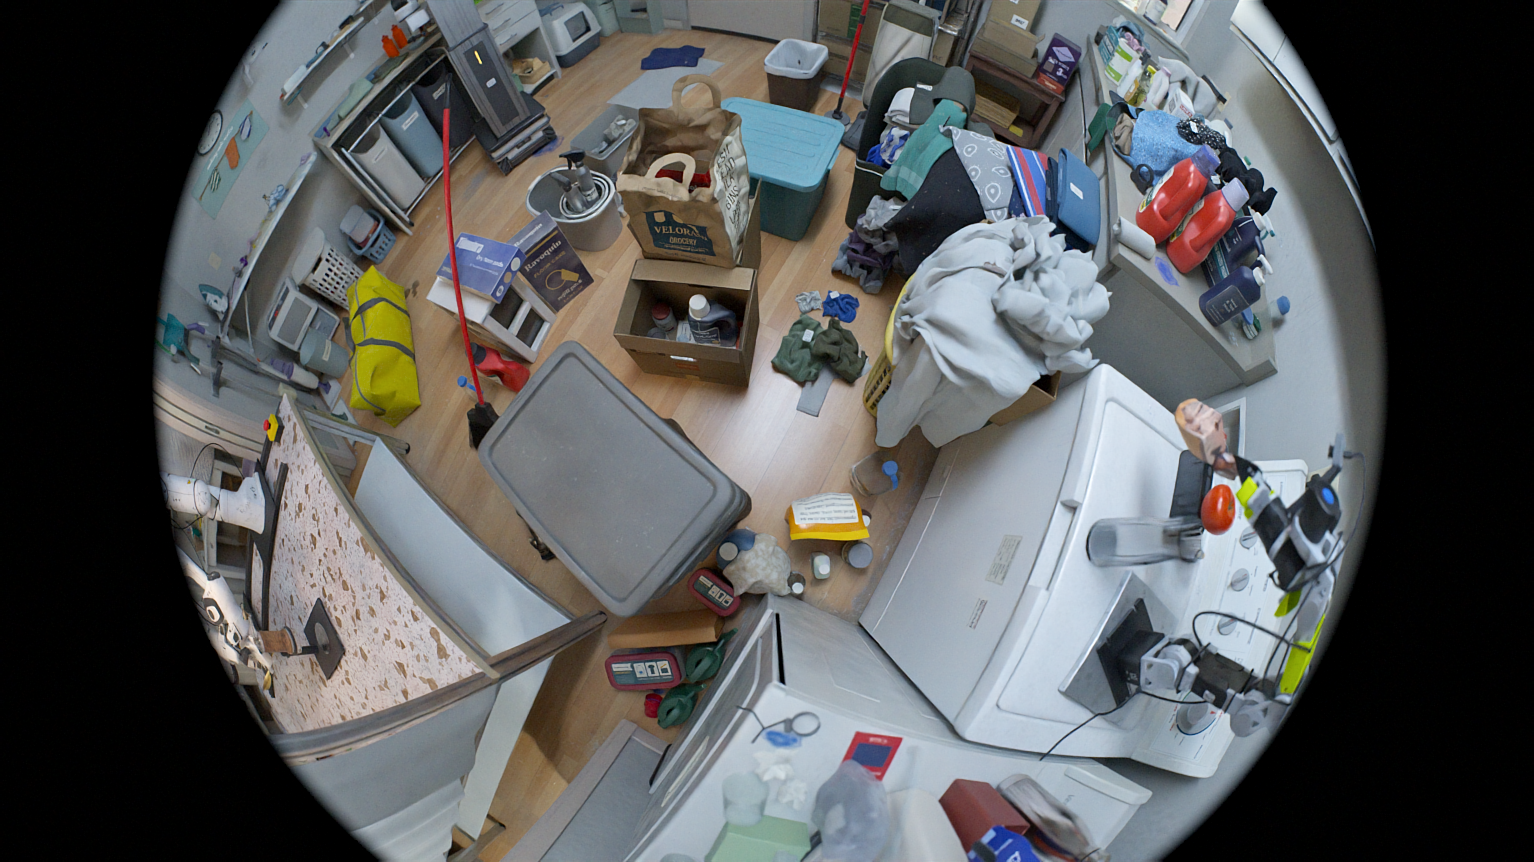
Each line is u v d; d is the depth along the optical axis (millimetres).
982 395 770
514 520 1390
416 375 1537
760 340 1611
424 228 1854
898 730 453
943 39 1491
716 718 694
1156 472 547
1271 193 427
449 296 1230
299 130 915
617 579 607
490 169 1968
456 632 655
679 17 2302
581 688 1194
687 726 988
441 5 877
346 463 1352
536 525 620
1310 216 347
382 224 1659
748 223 1196
